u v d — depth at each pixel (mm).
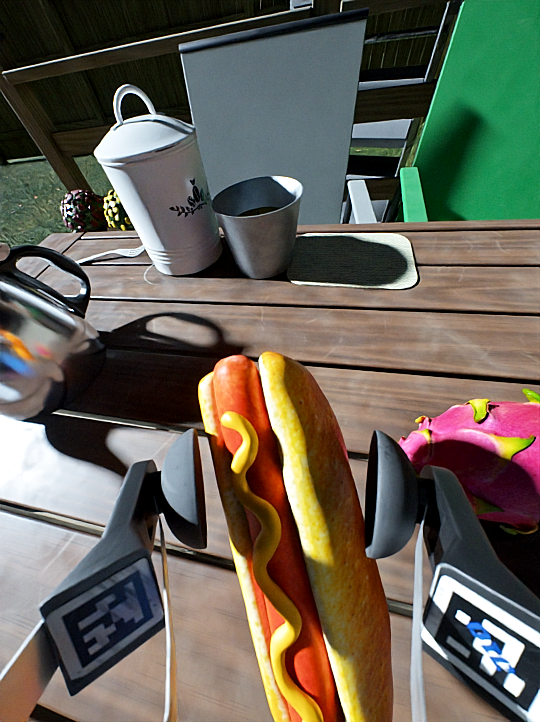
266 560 76
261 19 739
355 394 231
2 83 987
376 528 62
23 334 213
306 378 84
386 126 1144
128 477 73
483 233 350
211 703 135
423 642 51
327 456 80
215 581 165
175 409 244
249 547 88
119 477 212
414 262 331
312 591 74
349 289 315
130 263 419
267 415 82
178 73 3133
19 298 215
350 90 626
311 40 581
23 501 210
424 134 697
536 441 122
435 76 1153
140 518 66
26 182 3443
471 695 126
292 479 75
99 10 2809
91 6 2793
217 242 372
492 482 123
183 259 351
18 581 177
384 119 910
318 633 77
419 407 216
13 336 207
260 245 297
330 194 782
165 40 806
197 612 157
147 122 256
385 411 218
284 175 766
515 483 119
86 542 187
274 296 325
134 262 418
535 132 635
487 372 228
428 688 129
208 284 357
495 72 593
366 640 74
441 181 750
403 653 137
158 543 800
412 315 278
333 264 345
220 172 786
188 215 310
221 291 344
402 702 127
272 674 83
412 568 157
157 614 55
